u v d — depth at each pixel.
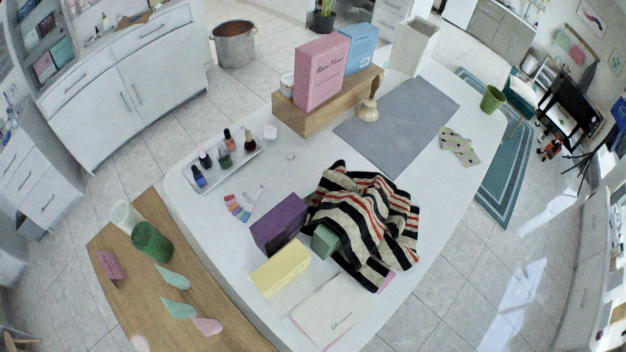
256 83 1.990
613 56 1.127
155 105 1.562
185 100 1.828
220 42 1.820
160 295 0.519
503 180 1.727
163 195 1.440
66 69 0.815
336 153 0.754
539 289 1.275
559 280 1.302
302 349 0.491
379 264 0.591
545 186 1.772
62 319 0.877
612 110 1.000
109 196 1.387
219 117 1.779
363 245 0.554
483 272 1.349
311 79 0.600
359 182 0.707
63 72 0.811
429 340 1.142
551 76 2.671
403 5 2.022
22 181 0.740
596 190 1.728
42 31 0.522
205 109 1.814
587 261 1.154
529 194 1.697
